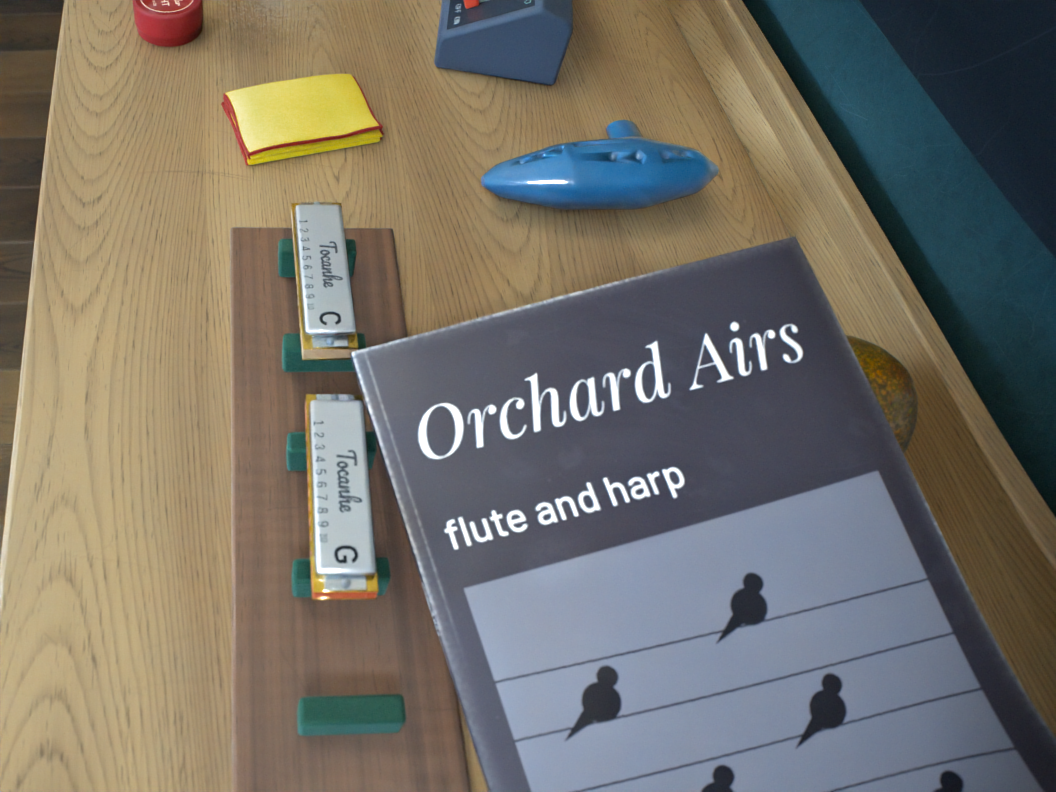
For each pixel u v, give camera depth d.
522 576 0.354
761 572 0.352
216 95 0.572
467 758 0.360
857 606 0.346
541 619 0.349
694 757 0.331
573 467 0.368
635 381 0.379
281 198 0.525
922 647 0.340
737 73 0.577
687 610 0.348
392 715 0.335
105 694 0.365
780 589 0.349
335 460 0.370
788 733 0.332
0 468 1.397
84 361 0.454
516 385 0.380
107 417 0.437
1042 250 0.402
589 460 0.369
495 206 0.532
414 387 0.382
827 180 0.496
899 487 0.361
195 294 0.482
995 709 0.332
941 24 0.433
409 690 0.361
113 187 0.522
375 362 0.386
